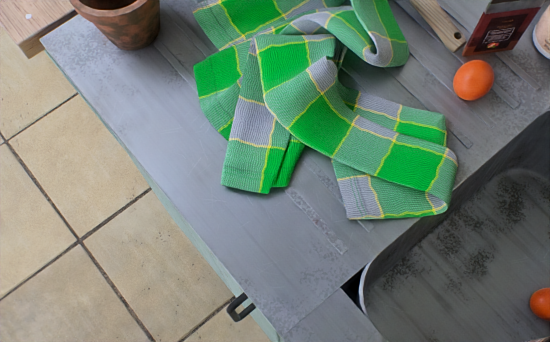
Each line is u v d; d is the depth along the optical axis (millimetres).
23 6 739
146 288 1510
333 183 651
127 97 693
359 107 680
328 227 633
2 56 1757
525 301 772
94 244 1551
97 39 721
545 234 804
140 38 688
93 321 1480
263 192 637
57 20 733
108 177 1618
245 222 638
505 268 787
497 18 639
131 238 1557
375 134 663
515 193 825
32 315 1485
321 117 655
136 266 1530
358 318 601
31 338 1466
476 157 664
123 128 678
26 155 1642
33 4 740
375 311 768
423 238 798
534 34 712
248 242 630
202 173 658
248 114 664
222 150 668
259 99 669
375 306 770
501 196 823
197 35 723
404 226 636
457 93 669
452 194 669
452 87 694
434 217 714
